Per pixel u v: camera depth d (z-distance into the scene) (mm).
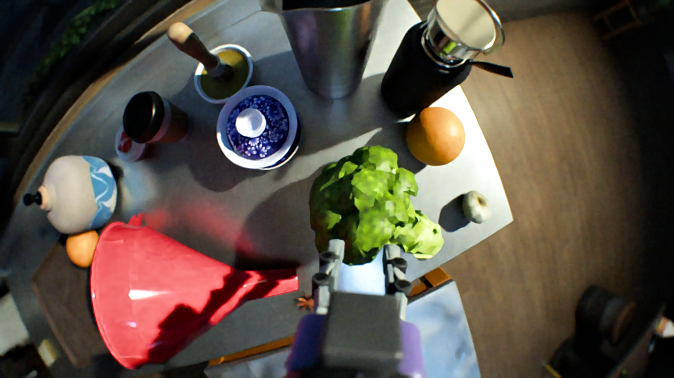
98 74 381
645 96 1151
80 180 265
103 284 194
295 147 339
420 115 301
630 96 1158
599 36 1120
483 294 1264
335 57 210
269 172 361
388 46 346
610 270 1275
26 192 299
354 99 353
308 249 369
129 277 212
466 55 168
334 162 360
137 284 215
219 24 323
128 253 226
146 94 244
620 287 1293
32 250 371
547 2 904
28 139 344
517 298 1270
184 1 367
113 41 346
